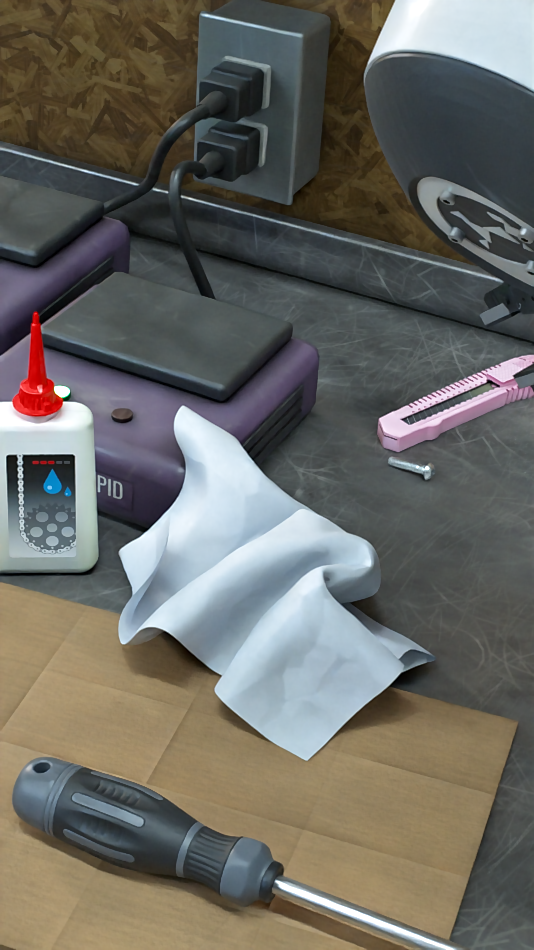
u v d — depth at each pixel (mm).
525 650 839
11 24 1181
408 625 850
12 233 1054
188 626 763
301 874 699
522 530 925
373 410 1021
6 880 686
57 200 1099
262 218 1148
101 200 1201
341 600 824
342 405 1024
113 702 780
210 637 788
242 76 1030
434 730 778
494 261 443
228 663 799
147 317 974
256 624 778
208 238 1176
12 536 847
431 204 431
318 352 1076
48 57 1181
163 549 811
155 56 1142
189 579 841
